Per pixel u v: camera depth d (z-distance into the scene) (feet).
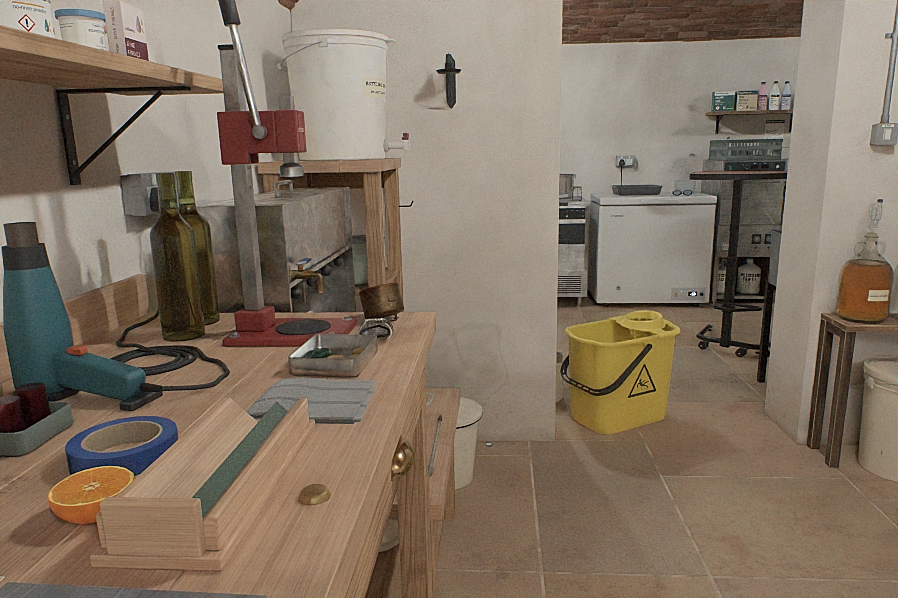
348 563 1.874
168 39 5.064
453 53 8.019
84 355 2.952
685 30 16.514
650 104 17.281
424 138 8.279
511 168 8.294
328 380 3.127
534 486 7.956
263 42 7.106
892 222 8.138
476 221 8.481
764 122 17.196
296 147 3.614
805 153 8.599
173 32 5.144
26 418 2.574
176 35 5.193
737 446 8.878
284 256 4.595
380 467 2.378
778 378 9.459
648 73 17.106
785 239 9.210
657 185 16.703
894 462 7.828
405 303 8.802
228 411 2.509
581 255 16.252
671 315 15.700
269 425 2.402
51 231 3.747
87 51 2.743
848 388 7.992
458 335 8.857
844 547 6.632
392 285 4.151
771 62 16.846
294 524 1.952
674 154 17.536
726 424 9.578
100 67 2.839
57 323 2.947
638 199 15.740
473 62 8.028
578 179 17.856
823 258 8.296
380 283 7.011
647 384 9.397
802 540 6.763
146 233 4.750
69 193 3.909
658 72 17.084
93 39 3.053
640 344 9.144
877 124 7.763
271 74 7.370
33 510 2.058
